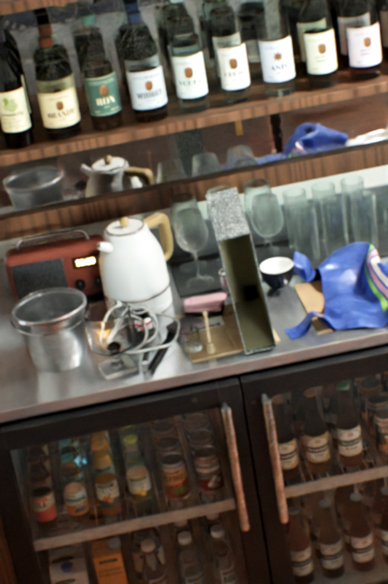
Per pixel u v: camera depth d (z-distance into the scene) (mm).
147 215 3657
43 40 3230
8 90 3251
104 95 3286
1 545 3315
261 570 3409
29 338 3223
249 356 3192
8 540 3258
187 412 3182
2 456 3157
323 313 3316
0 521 3285
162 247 3527
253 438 3239
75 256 3507
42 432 3146
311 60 3343
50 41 3237
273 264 3502
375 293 3314
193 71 3296
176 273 3625
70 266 3518
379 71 3376
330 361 3195
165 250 3523
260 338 3239
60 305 3335
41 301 3327
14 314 3252
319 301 3373
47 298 3329
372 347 3223
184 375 3167
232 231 3073
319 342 3202
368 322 3230
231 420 3141
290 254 3626
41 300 3327
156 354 3247
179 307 3463
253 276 3382
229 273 3371
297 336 3234
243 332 3279
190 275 3602
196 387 3179
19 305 3290
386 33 3448
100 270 3442
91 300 3571
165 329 3370
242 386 3174
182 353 3251
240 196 3674
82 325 3245
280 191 3685
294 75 3365
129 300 3409
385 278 3290
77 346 3246
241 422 3215
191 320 3349
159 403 3160
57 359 3236
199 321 3342
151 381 3160
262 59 3334
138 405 3153
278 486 3235
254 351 3195
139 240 3376
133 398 3177
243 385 3173
